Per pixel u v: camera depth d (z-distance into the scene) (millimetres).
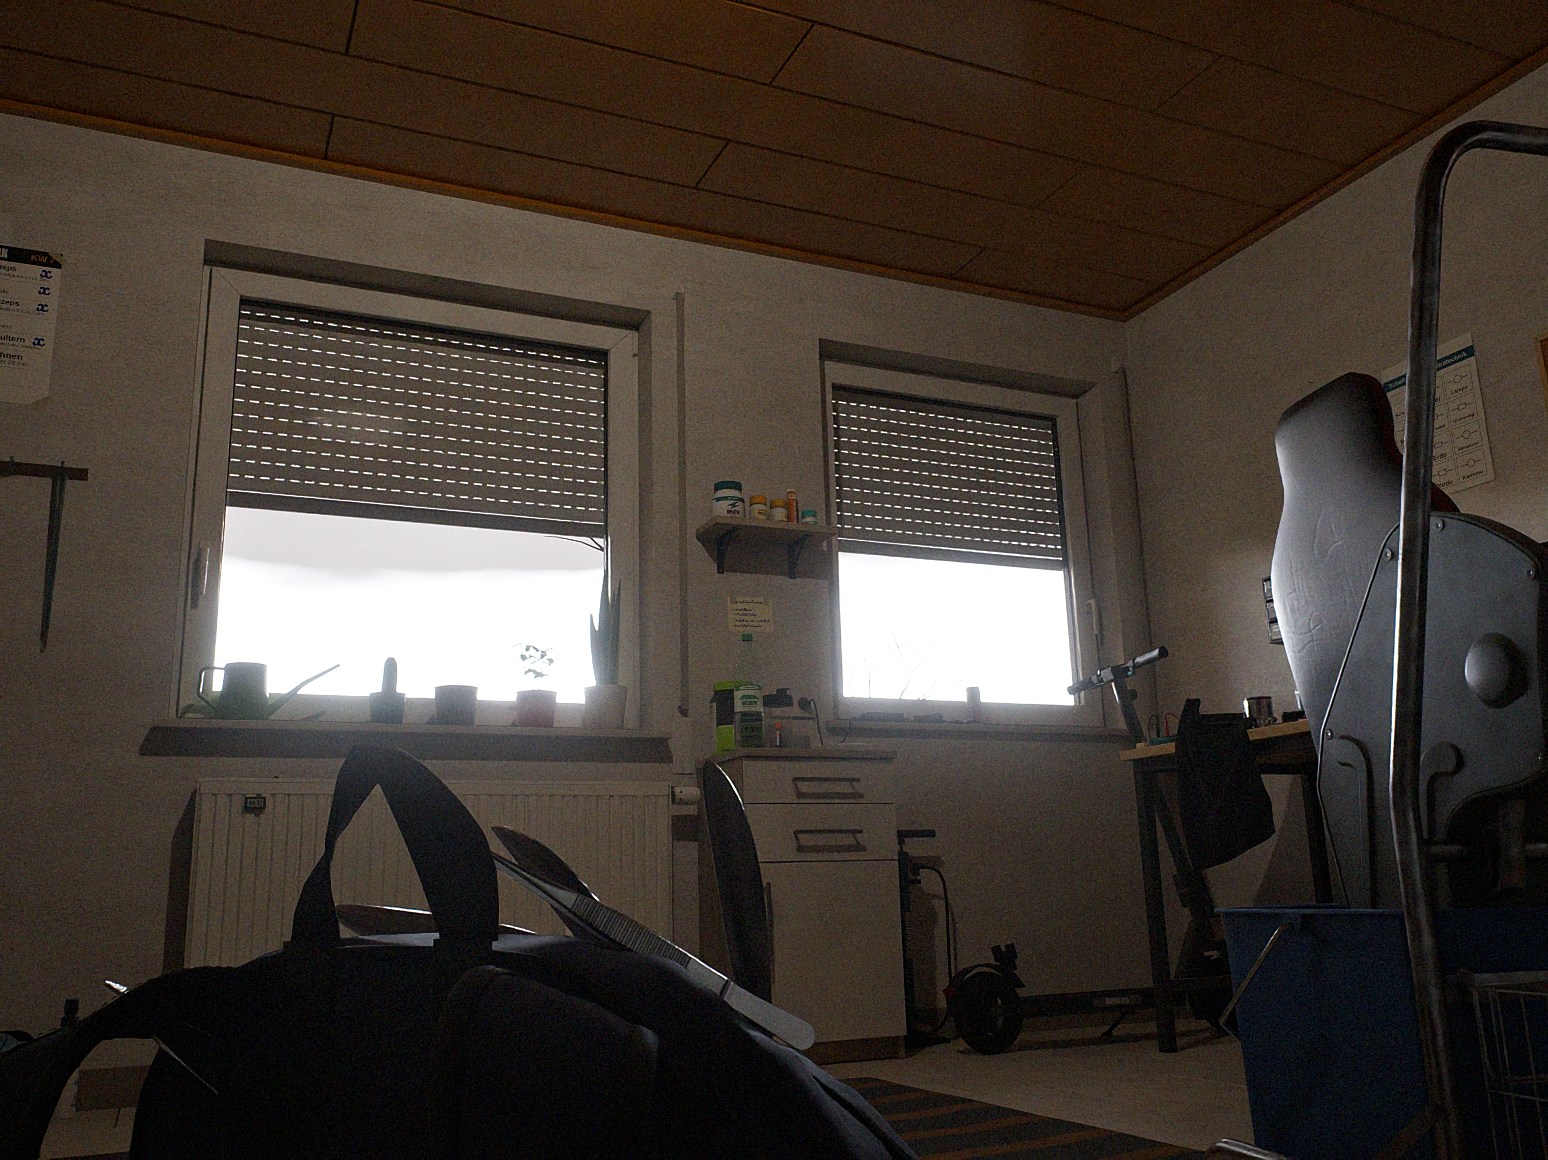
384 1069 435
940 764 4153
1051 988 4138
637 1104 334
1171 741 3610
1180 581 4536
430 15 3132
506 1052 356
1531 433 3374
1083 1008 3618
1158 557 4648
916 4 3145
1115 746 4451
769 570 4055
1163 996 3486
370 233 3766
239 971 460
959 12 3178
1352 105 3609
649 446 4011
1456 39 3345
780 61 3345
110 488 3330
